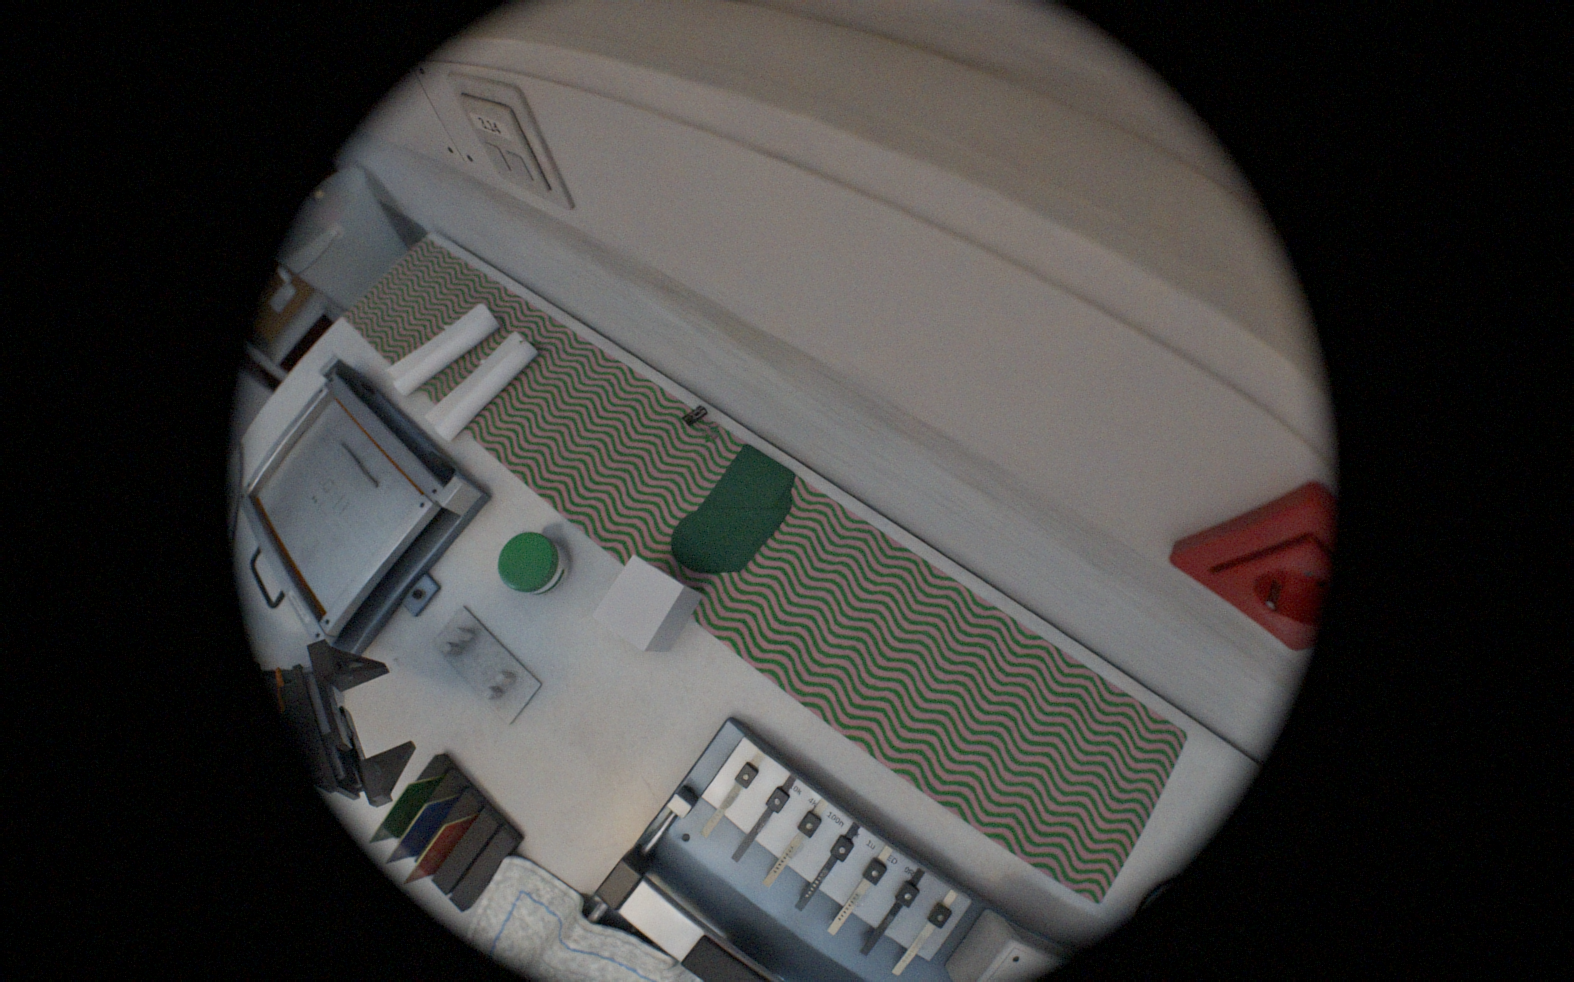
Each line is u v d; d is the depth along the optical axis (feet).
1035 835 1.509
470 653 1.798
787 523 1.953
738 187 0.619
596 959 1.297
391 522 1.901
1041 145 0.455
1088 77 0.458
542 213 1.642
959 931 1.343
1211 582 0.598
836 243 0.598
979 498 1.396
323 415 2.124
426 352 2.270
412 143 1.175
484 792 1.625
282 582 1.759
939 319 0.596
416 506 1.859
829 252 0.619
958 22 0.493
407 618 1.871
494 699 1.733
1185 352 0.423
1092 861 1.458
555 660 1.797
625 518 1.989
